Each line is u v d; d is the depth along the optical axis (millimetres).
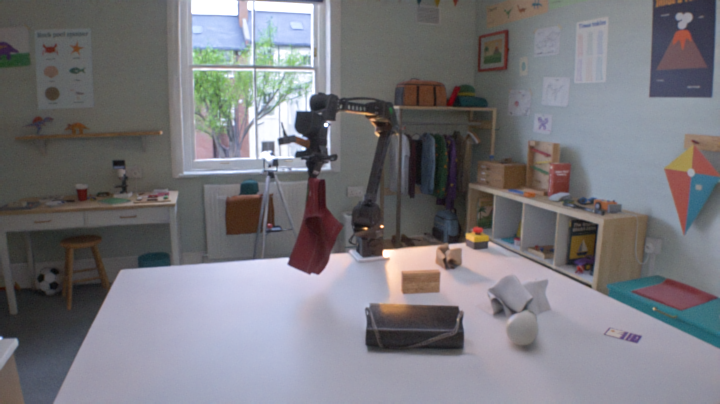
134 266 3775
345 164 4224
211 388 936
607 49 2947
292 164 4220
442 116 4443
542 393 922
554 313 1312
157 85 3621
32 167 3418
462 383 968
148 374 975
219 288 1493
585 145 3205
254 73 3986
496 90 4167
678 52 2452
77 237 3358
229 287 1504
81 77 3427
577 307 1350
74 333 2813
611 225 2623
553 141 3514
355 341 1156
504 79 4044
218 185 3828
